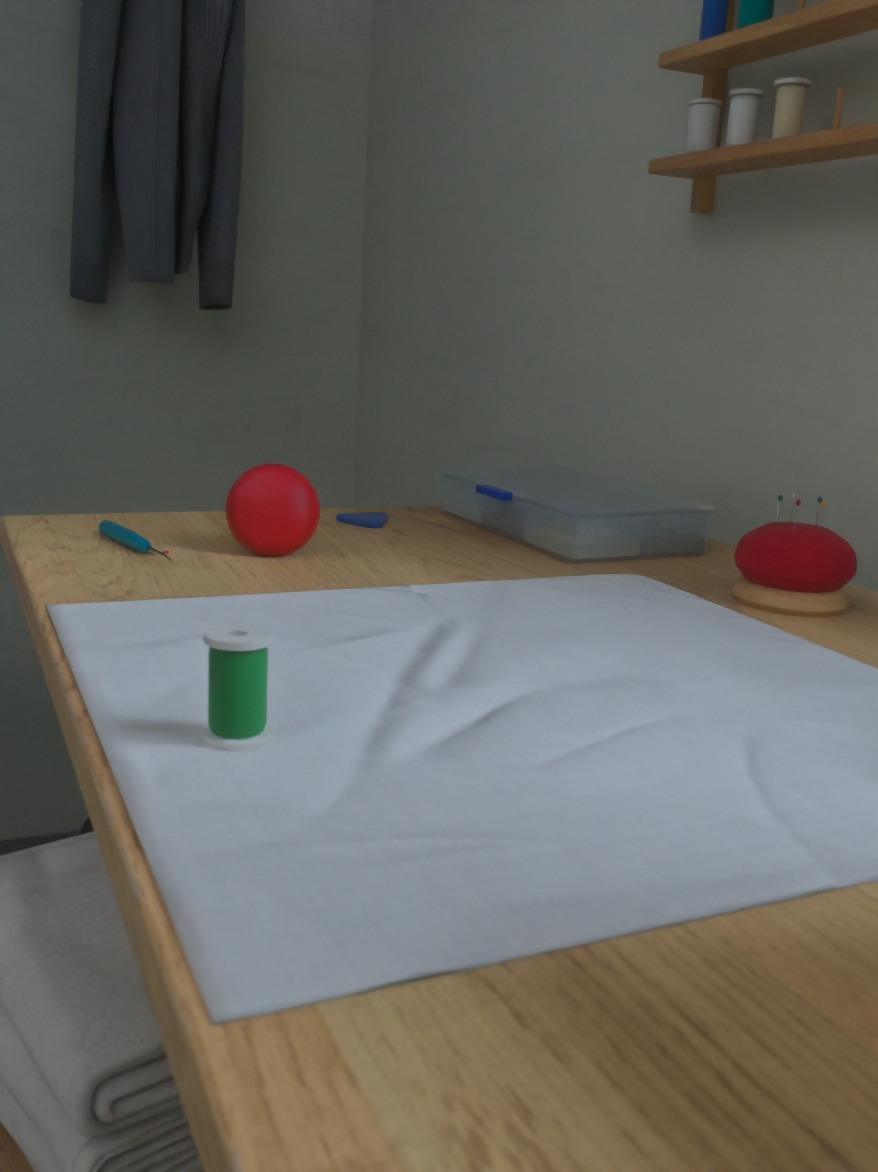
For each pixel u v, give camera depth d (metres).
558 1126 0.242
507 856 0.359
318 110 1.665
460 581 0.729
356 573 0.735
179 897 0.322
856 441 0.839
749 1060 0.268
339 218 1.718
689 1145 0.239
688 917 0.329
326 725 0.462
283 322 1.720
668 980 0.298
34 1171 0.597
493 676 0.537
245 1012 0.274
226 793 0.393
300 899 0.326
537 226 1.253
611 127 1.111
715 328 0.982
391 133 1.619
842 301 0.845
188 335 1.665
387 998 0.284
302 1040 0.266
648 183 1.060
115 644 0.553
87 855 0.715
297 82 1.643
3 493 1.610
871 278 0.818
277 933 0.308
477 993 0.288
